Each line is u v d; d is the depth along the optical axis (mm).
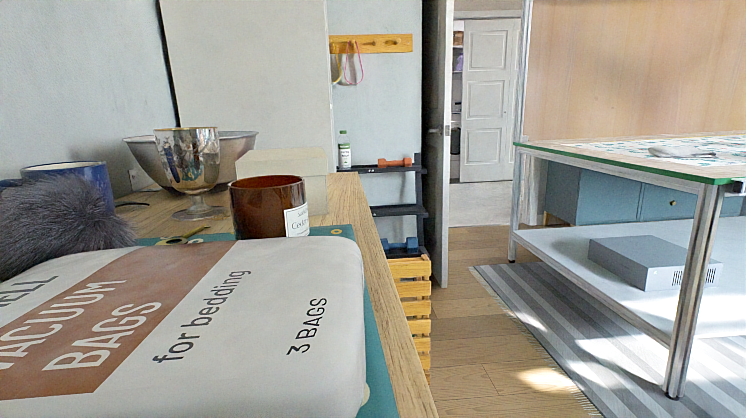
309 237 322
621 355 1619
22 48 551
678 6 2303
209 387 153
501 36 4734
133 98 831
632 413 1327
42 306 224
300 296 217
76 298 231
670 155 1550
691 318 1304
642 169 1419
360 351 189
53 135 597
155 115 925
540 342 1717
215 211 584
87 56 689
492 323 1882
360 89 2047
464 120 4953
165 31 967
